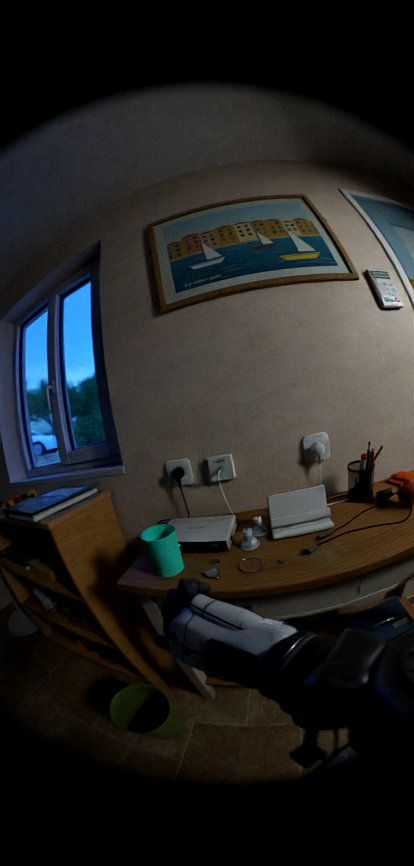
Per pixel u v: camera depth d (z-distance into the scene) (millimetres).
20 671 344
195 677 412
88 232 675
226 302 602
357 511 439
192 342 636
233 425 638
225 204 533
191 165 488
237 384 624
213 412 645
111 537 675
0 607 742
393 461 541
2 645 417
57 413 885
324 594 306
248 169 484
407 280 433
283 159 422
